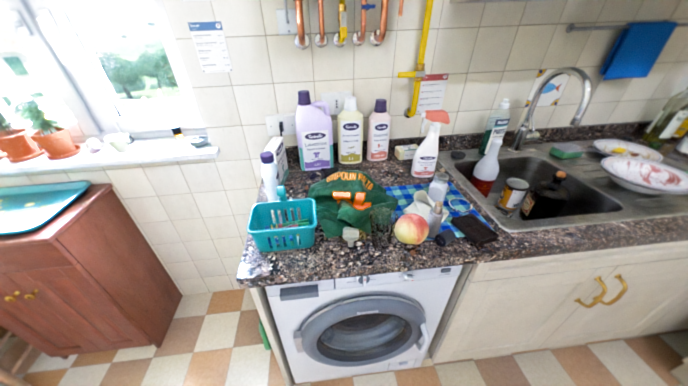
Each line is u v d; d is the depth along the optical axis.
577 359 1.211
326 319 0.774
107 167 1.035
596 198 0.828
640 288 0.910
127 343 1.219
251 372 1.206
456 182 0.888
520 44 0.933
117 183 1.081
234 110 0.959
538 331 1.037
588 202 0.852
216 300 1.523
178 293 1.512
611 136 1.166
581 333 1.106
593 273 0.812
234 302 1.509
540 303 0.894
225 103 0.942
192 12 0.779
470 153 1.062
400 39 0.882
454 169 0.957
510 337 1.037
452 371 1.186
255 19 0.806
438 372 1.184
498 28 0.894
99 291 0.988
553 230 0.681
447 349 1.036
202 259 1.397
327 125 0.893
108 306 1.045
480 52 0.934
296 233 0.611
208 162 1.071
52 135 0.928
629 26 0.885
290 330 0.866
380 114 0.922
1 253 0.831
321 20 0.758
